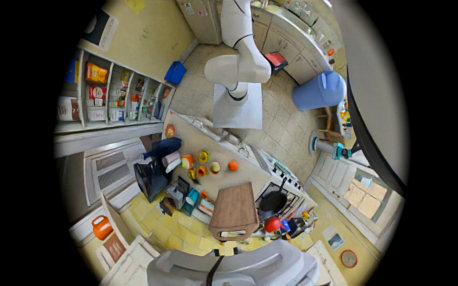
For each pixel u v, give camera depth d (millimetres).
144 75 343
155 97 796
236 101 480
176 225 312
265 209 508
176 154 436
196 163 475
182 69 964
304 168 1365
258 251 53
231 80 225
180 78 1097
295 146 1286
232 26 71
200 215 520
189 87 1191
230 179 480
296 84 993
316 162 1301
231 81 233
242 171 464
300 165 1358
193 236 320
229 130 1327
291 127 1222
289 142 1284
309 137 1205
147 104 733
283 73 984
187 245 229
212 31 513
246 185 454
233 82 243
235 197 390
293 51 396
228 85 268
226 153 448
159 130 1210
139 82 339
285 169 621
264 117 1240
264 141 1322
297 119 1171
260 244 428
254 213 258
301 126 1187
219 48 945
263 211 513
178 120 427
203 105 1263
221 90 533
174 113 419
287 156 1342
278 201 486
